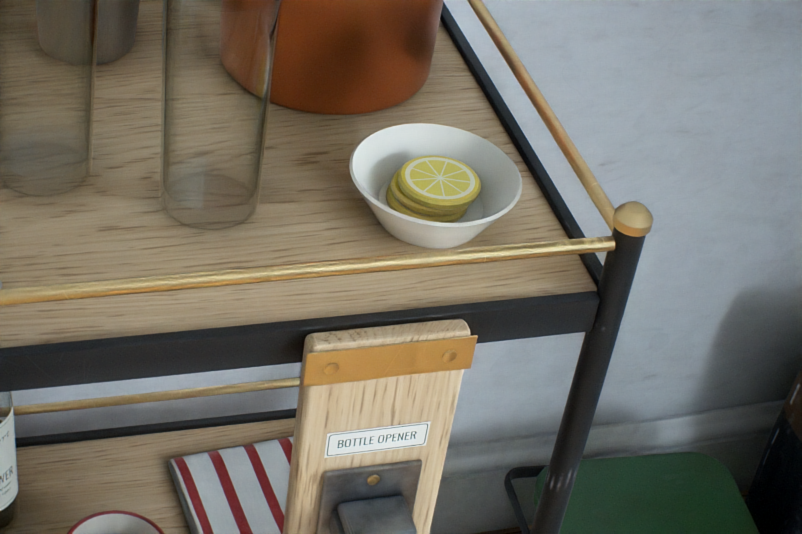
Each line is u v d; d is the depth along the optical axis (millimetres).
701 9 1390
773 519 1665
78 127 974
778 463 1642
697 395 1747
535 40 1360
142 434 1420
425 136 965
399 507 919
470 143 963
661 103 1450
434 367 871
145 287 796
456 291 895
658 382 1712
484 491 1717
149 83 1023
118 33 1022
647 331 1651
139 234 898
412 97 1049
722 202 1559
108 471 1377
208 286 808
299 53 985
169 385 1500
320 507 919
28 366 807
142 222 907
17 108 982
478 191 928
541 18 1347
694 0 1382
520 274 914
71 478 1364
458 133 965
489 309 880
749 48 1437
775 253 1632
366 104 1016
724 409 1776
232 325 847
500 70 1371
